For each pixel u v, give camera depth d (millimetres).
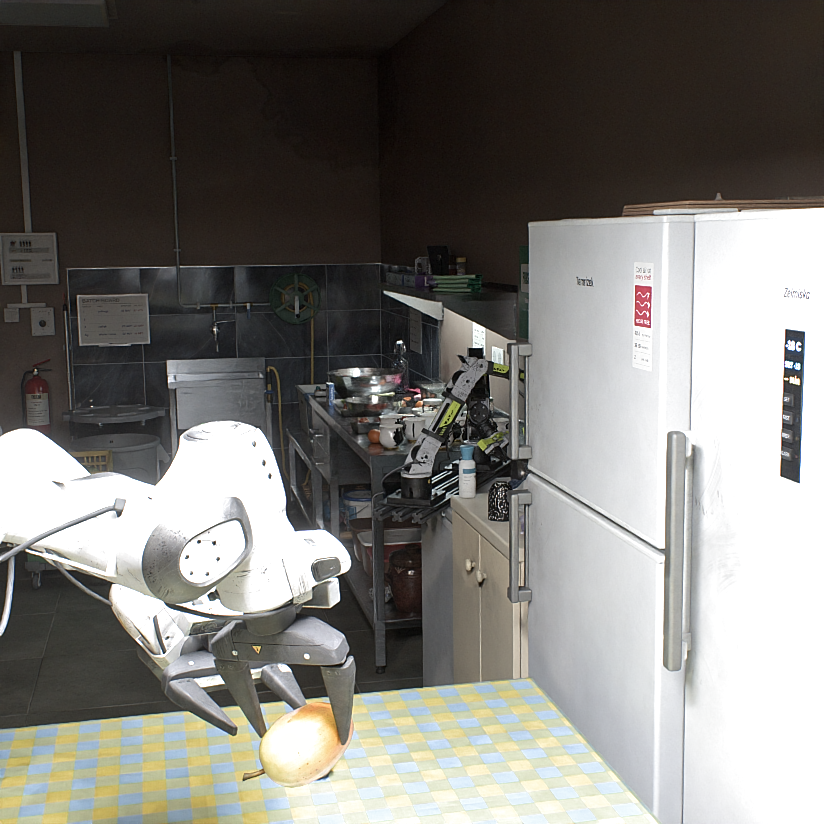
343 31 6723
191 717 2158
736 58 3040
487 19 5229
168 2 5842
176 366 7737
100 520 1067
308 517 6665
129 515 1046
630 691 2069
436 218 6333
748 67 2981
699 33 3236
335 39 6991
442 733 2073
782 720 1577
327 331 7937
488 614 3125
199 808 1815
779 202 1984
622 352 2036
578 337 2246
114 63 7430
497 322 4993
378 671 4624
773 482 1571
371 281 7950
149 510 1038
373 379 5878
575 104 4196
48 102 7383
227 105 7606
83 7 5688
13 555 1028
